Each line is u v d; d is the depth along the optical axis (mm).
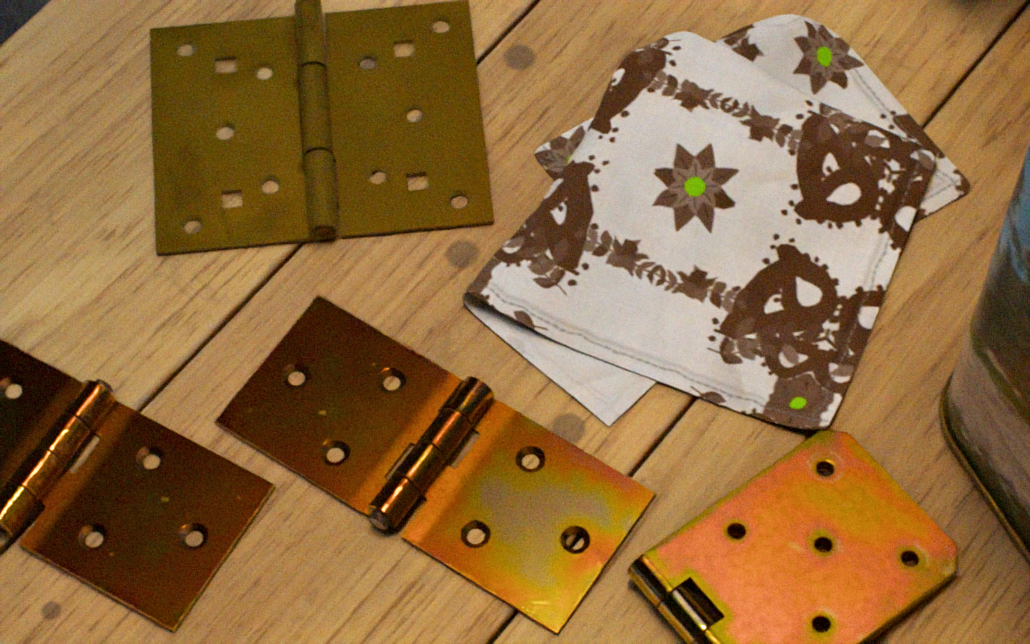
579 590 721
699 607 708
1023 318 656
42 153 812
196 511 737
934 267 783
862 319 771
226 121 815
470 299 776
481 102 821
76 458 750
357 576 727
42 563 731
